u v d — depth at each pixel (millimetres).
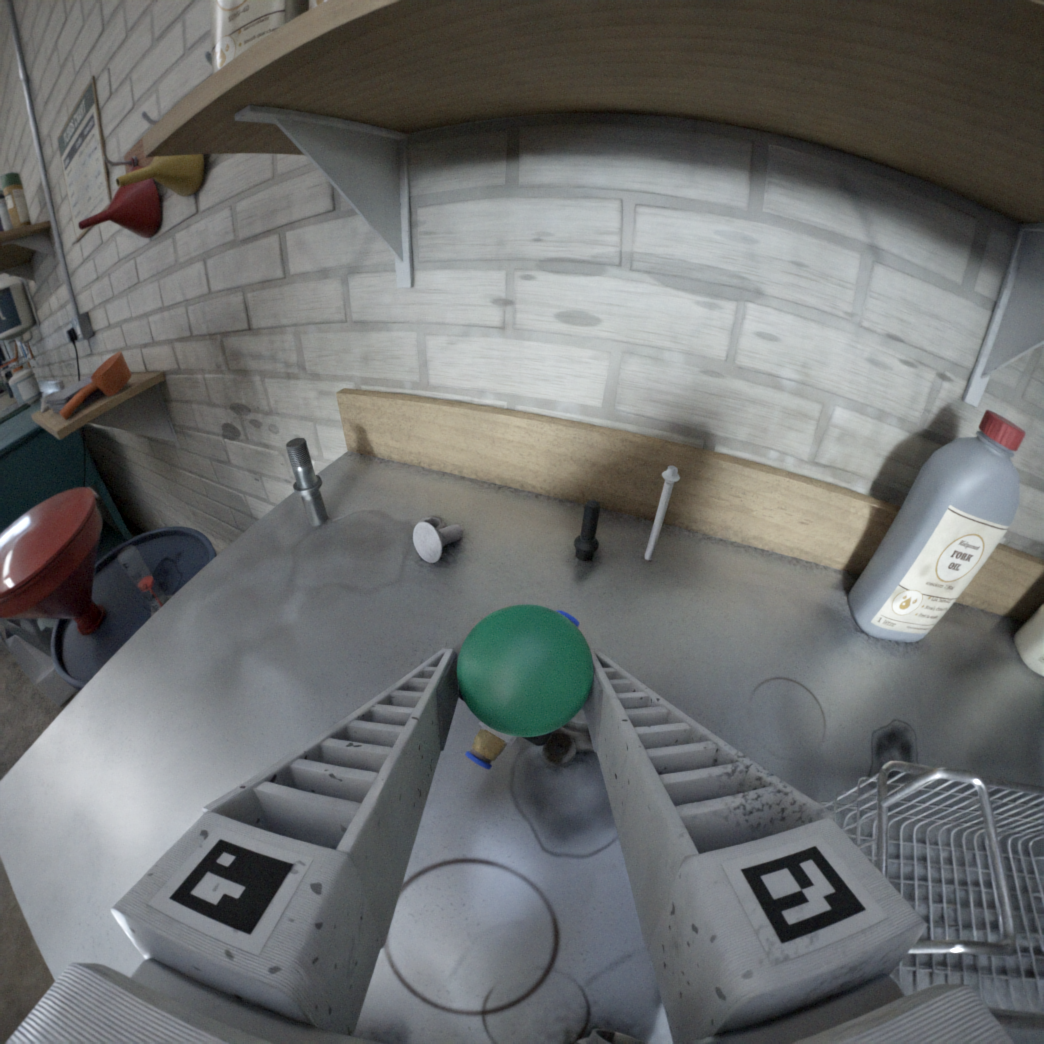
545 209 314
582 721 239
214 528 1047
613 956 130
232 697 252
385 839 53
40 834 118
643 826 56
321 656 292
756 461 375
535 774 226
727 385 347
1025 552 245
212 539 1113
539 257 345
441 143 299
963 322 195
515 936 143
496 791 217
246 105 151
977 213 139
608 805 207
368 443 529
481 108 238
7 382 1815
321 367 530
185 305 566
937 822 130
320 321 482
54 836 122
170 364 686
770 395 333
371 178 295
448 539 382
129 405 692
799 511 349
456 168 313
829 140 165
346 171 265
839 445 323
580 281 346
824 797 184
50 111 342
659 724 84
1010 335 159
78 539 368
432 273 392
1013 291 147
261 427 664
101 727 202
